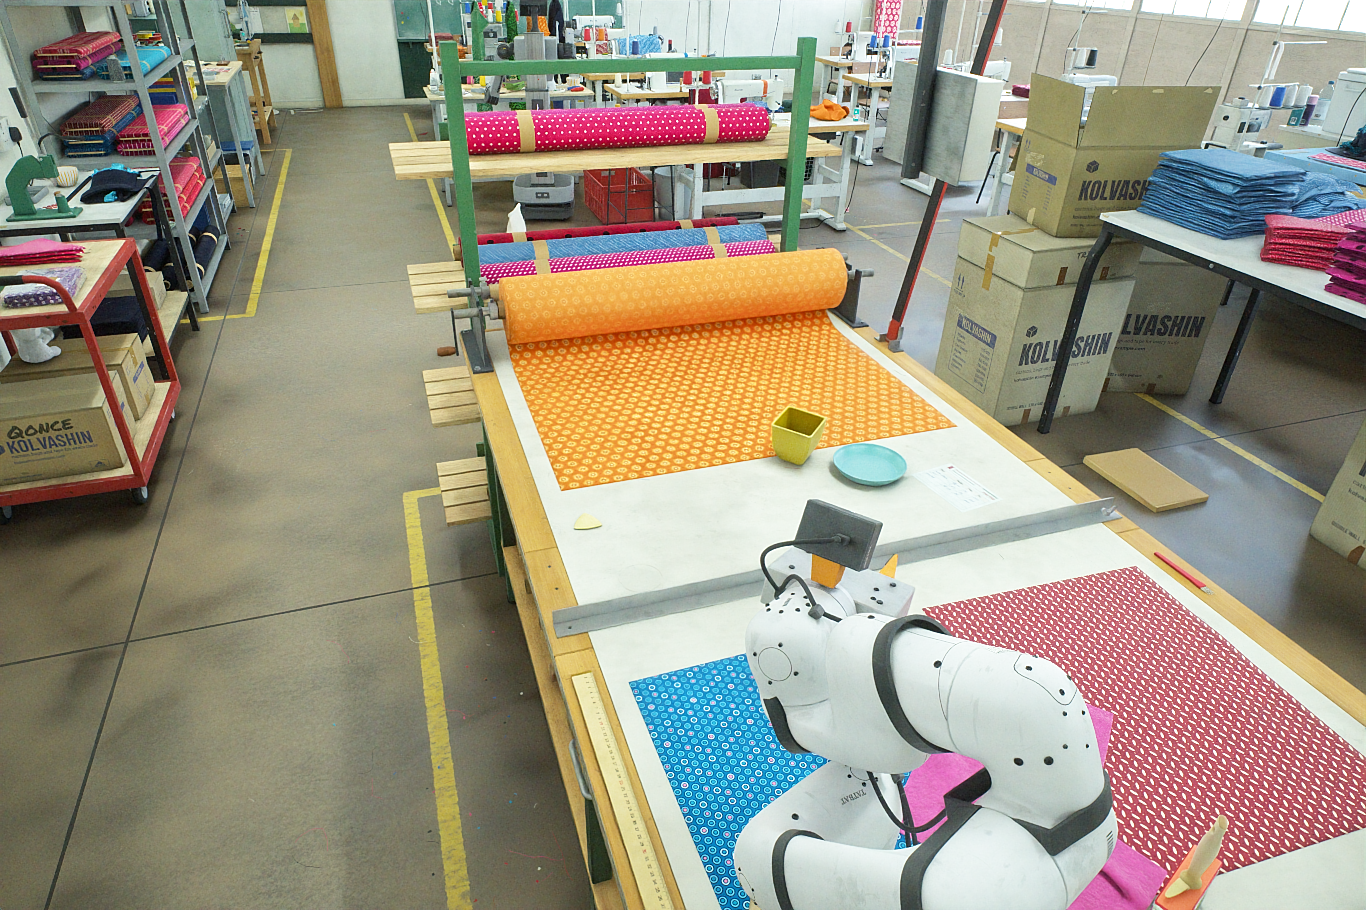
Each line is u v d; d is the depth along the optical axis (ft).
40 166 10.846
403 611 8.726
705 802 3.450
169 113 15.792
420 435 11.804
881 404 6.474
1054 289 11.341
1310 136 17.279
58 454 9.616
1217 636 4.336
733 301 7.156
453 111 6.780
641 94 22.669
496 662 8.138
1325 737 3.799
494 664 8.115
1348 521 9.700
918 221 21.481
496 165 7.316
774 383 6.748
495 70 6.744
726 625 4.351
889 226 21.048
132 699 7.660
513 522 5.119
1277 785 3.574
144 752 7.169
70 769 7.010
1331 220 9.710
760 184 23.765
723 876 3.178
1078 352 12.064
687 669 4.079
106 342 10.985
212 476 10.816
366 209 21.446
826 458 5.784
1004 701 1.799
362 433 11.821
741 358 7.141
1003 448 5.946
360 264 17.867
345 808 6.748
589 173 21.311
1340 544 9.824
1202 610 4.521
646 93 22.698
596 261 8.036
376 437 11.734
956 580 4.696
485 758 7.184
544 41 19.151
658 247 8.531
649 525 5.082
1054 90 11.094
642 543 4.929
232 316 15.321
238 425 11.945
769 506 5.278
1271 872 3.238
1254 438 12.190
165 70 15.090
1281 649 4.279
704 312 7.148
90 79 13.660
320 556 9.470
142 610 8.663
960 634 4.323
